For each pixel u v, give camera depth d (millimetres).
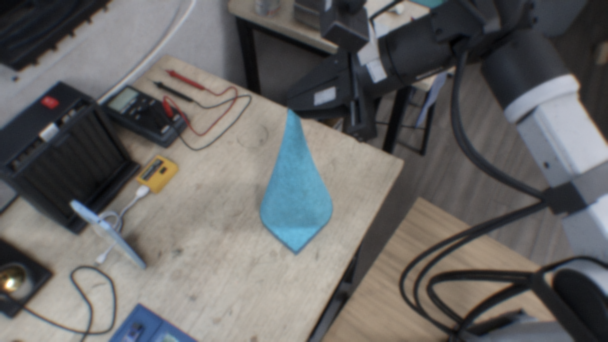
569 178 342
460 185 1680
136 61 938
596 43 2087
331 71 477
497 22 351
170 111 831
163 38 980
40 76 756
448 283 765
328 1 393
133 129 852
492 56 374
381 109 1883
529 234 1571
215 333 663
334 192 792
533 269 777
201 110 896
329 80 475
